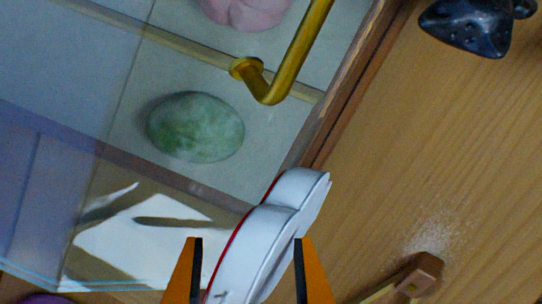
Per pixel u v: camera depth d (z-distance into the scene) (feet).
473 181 1.784
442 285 1.954
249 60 1.311
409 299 2.006
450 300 1.969
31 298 2.379
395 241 1.930
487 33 1.247
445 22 1.242
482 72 1.651
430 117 1.738
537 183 1.740
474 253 1.879
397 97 1.738
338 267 2.023
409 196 1.855
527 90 1.641
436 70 1.679
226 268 0.797
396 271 1.975
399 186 1.849
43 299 2.365
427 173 1.810
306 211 0.898
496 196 1.786
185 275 0.804
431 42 1.652
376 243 1.950
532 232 1.804
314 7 1.137
